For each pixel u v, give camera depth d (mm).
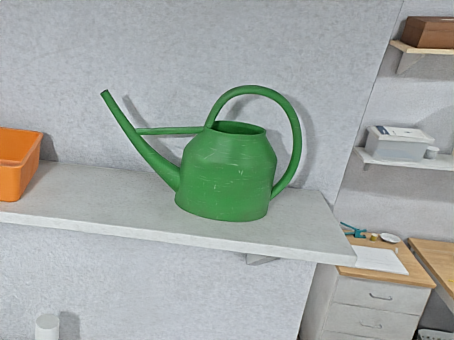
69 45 933
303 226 863
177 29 899
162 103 956
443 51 2720
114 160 1015
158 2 885
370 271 3031
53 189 920
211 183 834
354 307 3106
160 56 921
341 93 912
